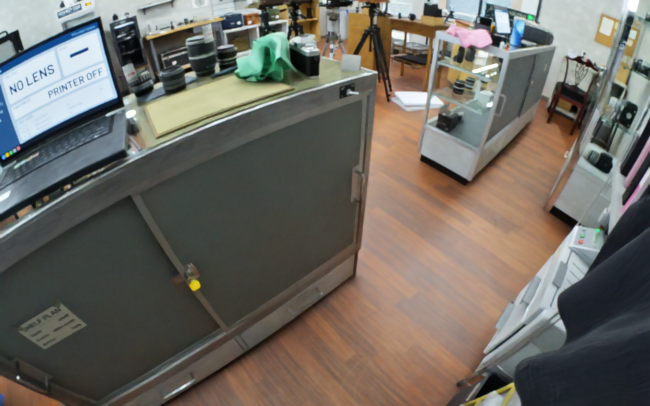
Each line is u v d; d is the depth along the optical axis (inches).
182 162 18.12
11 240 10.86
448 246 55.06
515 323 26.29
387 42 130.48
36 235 12.20
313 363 38.87
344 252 42.82
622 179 20.07
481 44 45.98
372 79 26.39
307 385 36.28
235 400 34.04
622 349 4.94
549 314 20.49
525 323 23.83
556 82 106.24
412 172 73.72
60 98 16.72
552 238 54.93
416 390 34.98
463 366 36.94
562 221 58.81
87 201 14.21
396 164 76.44
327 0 82.31
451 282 48.73
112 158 14.88
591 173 48.53
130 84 23.04
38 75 14.74
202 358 32.04
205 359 32.60
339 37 93.39
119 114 19.74
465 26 103.11
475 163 62.89
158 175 17.28
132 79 22.59
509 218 60.35
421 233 57.91
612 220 16.41
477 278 48.93
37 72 14.58
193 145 17.98
